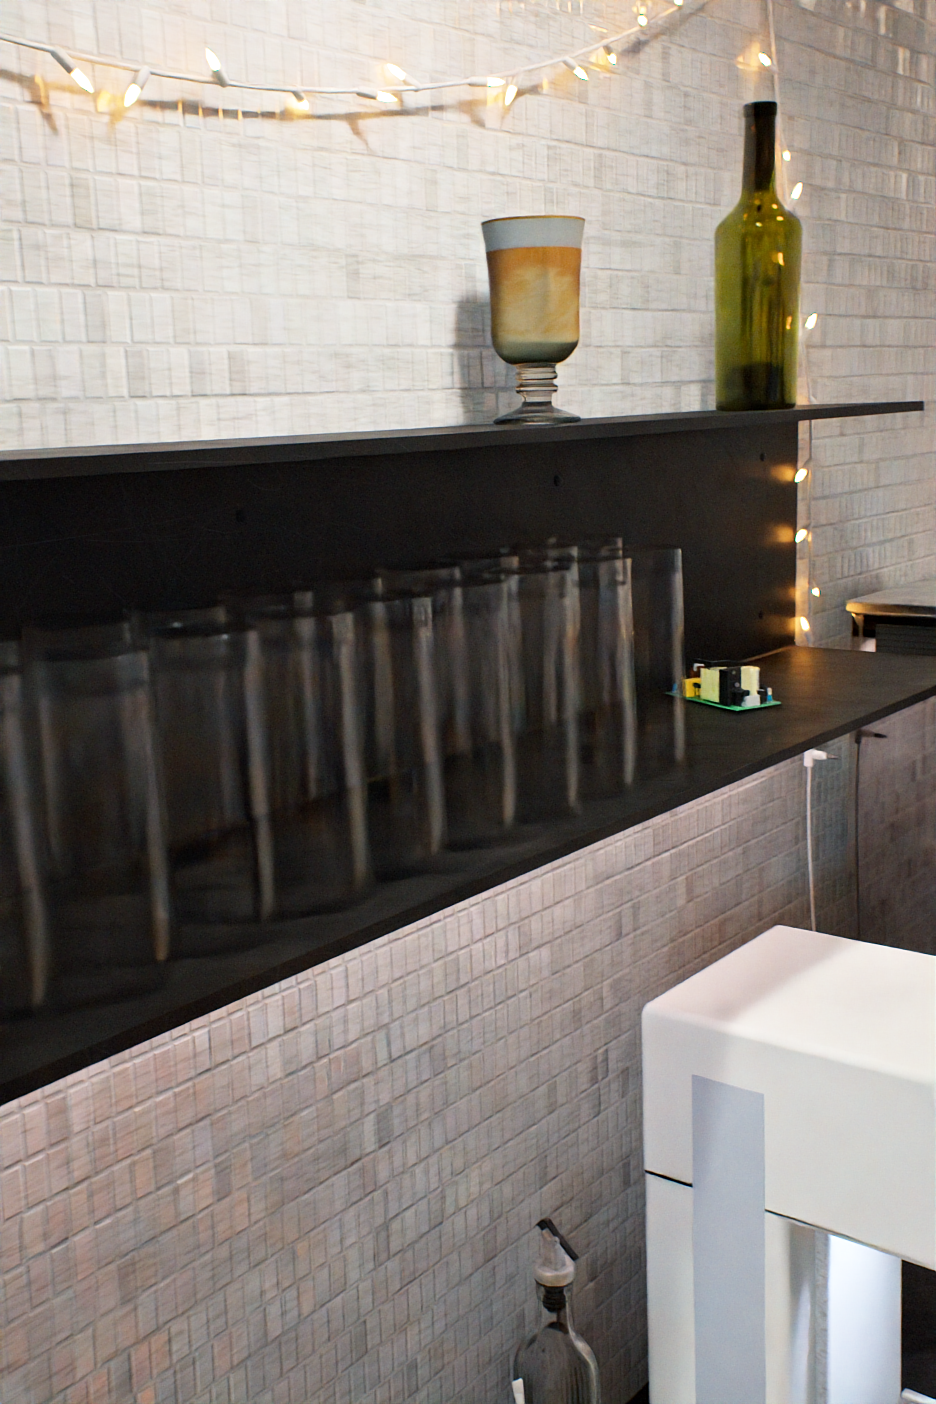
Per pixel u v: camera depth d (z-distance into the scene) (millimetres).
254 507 1048
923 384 1925
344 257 1103
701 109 1457
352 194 1103
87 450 853
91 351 940
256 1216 1127
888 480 1873
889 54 1752
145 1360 1056
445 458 1203
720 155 1492
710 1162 1316
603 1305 1529
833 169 1677
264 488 1054
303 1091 1154
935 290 1923
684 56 1425
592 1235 1500
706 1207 1327
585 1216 1487
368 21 1100
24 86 889
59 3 902
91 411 944
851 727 1326
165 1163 1052
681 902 1577
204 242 1001
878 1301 1461
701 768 1176
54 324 917
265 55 1027
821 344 1698
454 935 1281
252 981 783
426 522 1192
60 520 926
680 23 1414
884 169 1775
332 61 1076
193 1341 1090
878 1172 1223
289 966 804
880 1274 1460
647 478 1436
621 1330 1561
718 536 1551
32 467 747
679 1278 1360
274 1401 1163
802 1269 1321
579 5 1292
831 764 1827
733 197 1519
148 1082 1032
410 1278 1279
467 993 1303
